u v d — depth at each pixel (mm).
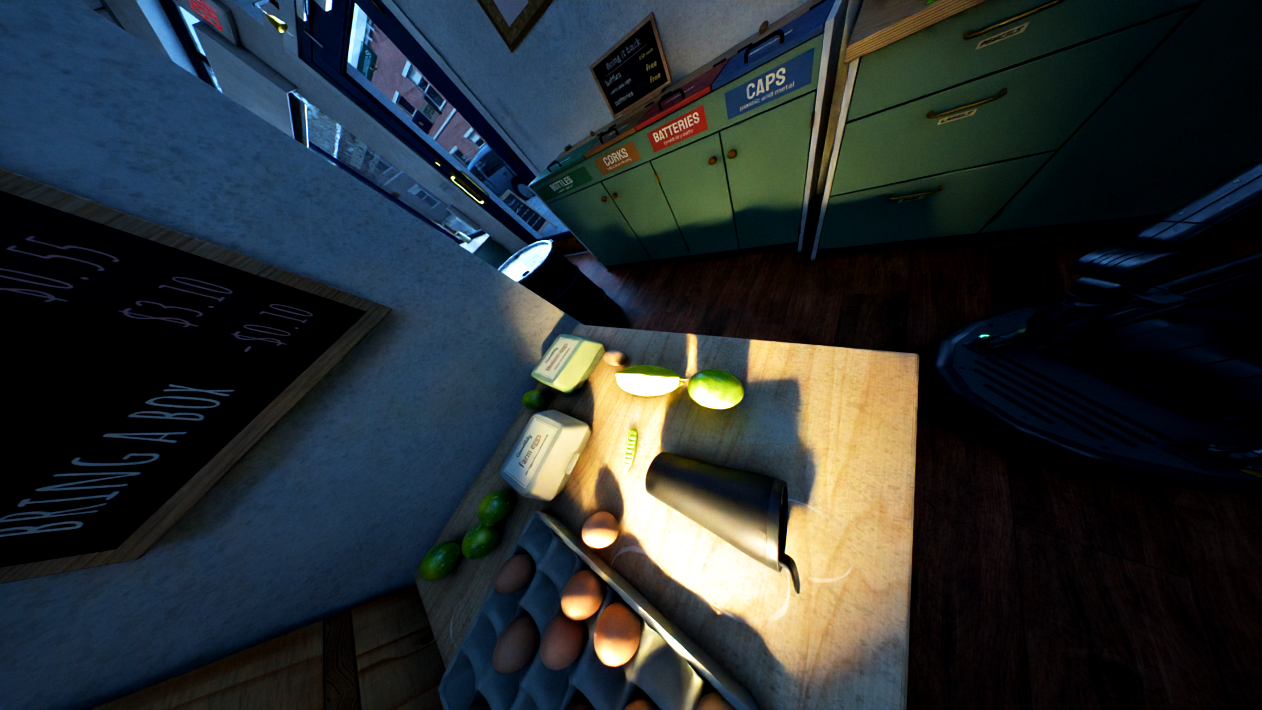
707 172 1038
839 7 617
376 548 395
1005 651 500
